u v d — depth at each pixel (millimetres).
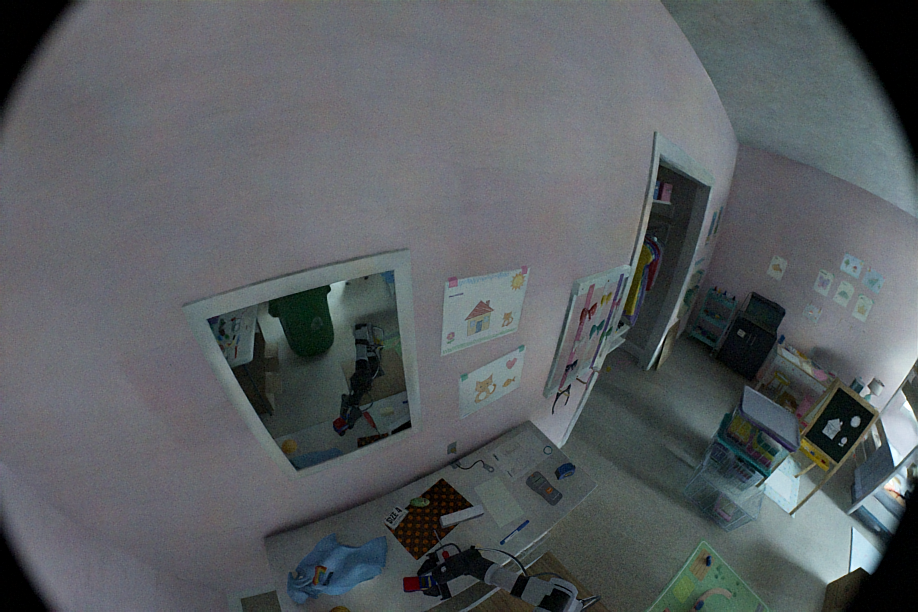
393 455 854
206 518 548
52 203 133
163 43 145
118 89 138
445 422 912
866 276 847
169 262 311
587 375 1475
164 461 417
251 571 792
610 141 703
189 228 311
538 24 406
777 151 1414
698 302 3056
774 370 2127
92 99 115
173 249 308
